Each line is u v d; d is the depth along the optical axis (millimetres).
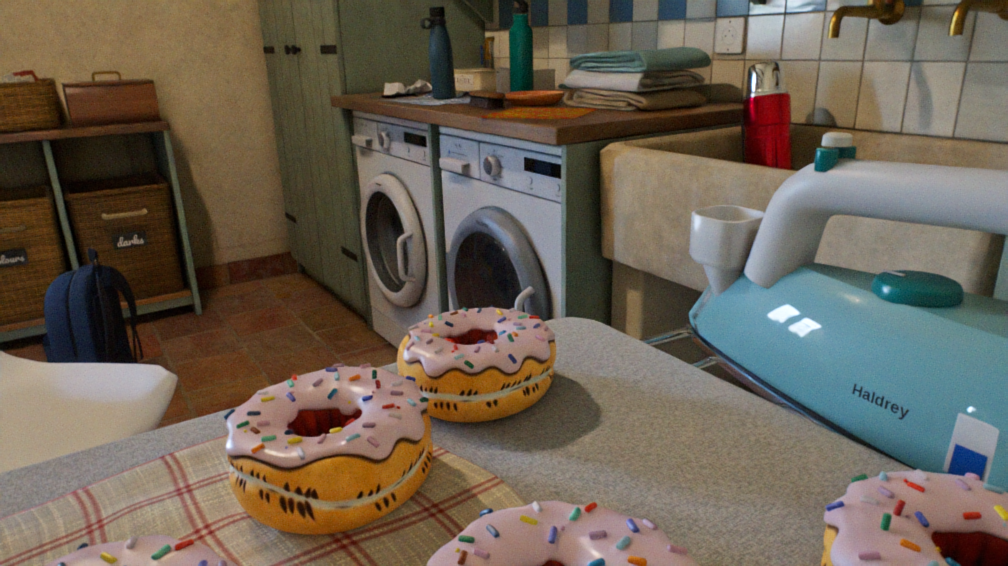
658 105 1641
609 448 342
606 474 322
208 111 3105
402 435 287
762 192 1126
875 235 984
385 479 281
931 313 344
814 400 387
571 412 376
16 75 2607
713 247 453
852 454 332
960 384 318
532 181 1606
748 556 269
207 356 2580
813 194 392
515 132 1516
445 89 2118
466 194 1888
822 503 298
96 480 329
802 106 1630
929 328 338
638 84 1613
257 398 318
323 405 320
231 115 3160
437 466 328
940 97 1379
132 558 222
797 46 1612
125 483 322
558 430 359
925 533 227
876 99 1485
